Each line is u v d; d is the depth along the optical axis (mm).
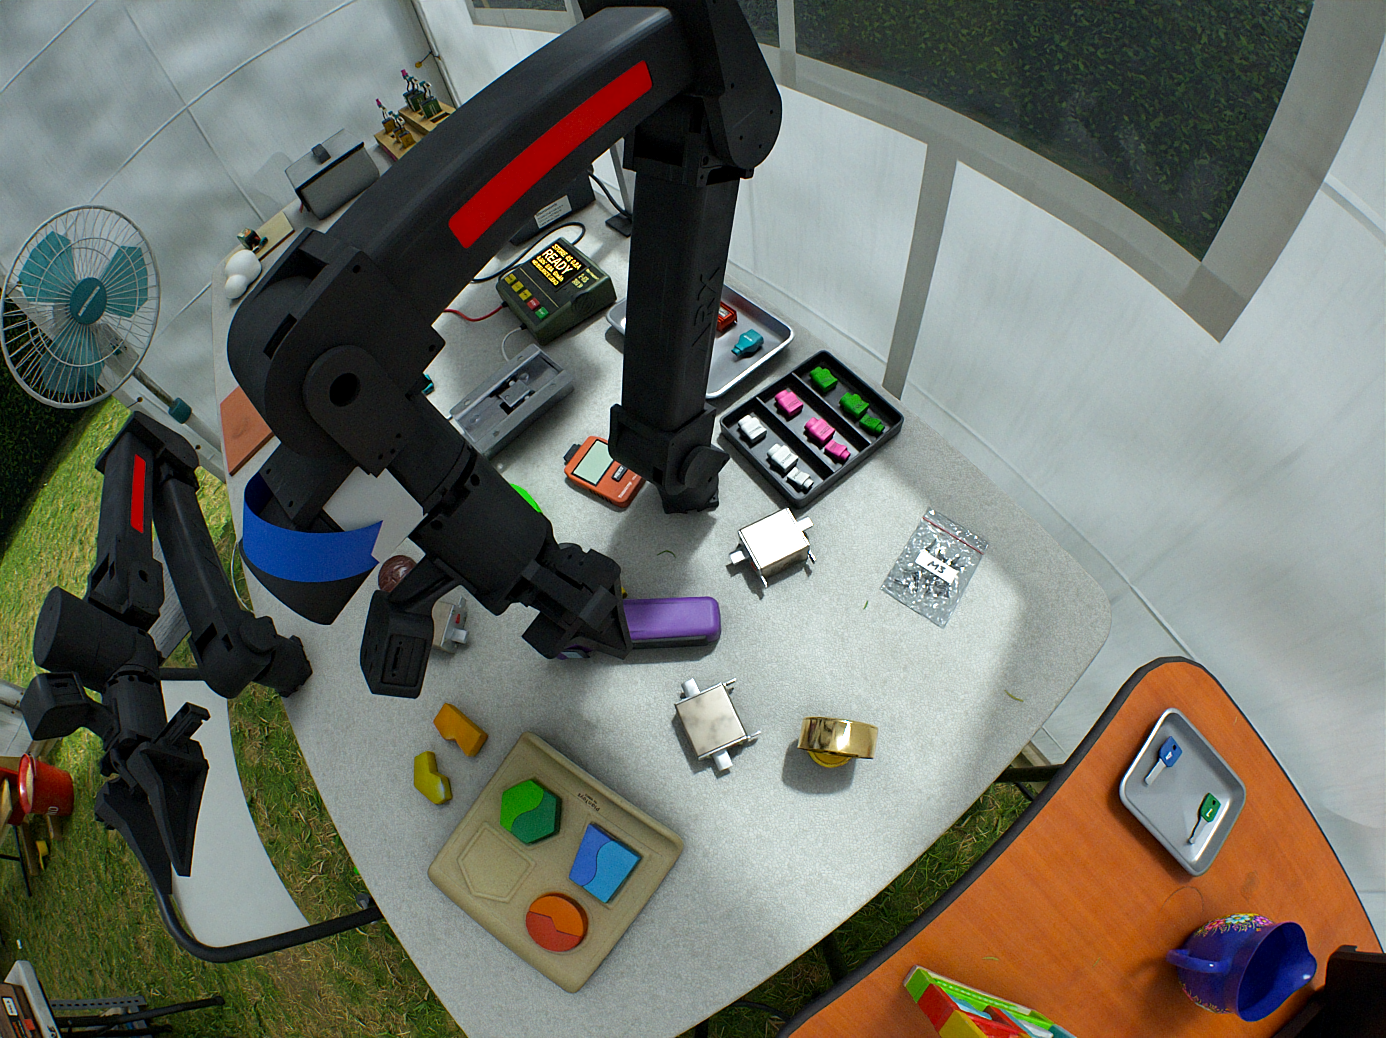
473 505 259
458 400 664
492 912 397
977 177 379
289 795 1170
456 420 599
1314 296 190
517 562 281
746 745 461
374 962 967
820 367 603
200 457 1396
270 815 1145
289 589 203
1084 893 356
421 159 178
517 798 434
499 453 620
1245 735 378
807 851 416
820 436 563
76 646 219
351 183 965
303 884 1059
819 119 466
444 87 1180
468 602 547
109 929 918
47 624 206
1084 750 415
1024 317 443
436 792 451
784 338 629
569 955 378
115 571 291
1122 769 398
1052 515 574
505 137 178
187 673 601
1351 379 190
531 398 596
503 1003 372
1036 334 444
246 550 197
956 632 479
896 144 421
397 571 549
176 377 1176
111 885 1008
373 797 467
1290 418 254
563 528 569
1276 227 189
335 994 918
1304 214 165
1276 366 246
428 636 260
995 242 412
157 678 288
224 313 903
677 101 256
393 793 468
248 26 676
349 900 1042
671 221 312
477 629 533
